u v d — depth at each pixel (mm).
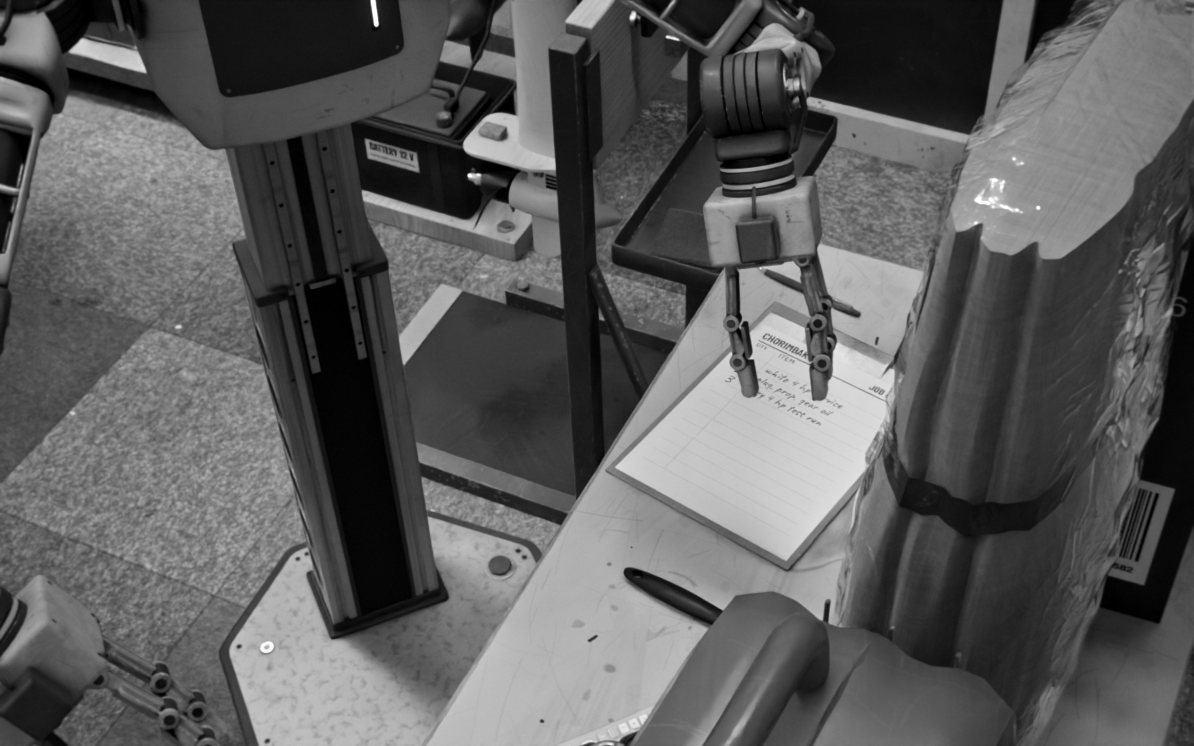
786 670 870
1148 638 1575
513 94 3418
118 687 1122
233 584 2829
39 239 3495
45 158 3693
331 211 1916
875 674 945
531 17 2461
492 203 3443
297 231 1927
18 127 1398
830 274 1953
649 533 1688
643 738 926
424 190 3401
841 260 1970
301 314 2000
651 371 3144
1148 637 1576
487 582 2481
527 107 2596
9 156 1396
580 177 2315
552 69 2205
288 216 1897
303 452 2160
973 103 3419
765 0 1678
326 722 2319
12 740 1101
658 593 1620
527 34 2489
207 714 1209
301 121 1584
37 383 3191
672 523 1696
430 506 2935
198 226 3505
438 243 3437
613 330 2508
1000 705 940
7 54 1396
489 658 1588
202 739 1151
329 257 1971
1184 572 1628
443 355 3197
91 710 2660
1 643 1091
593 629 1607
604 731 1507
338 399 2121
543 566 1664
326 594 2370
